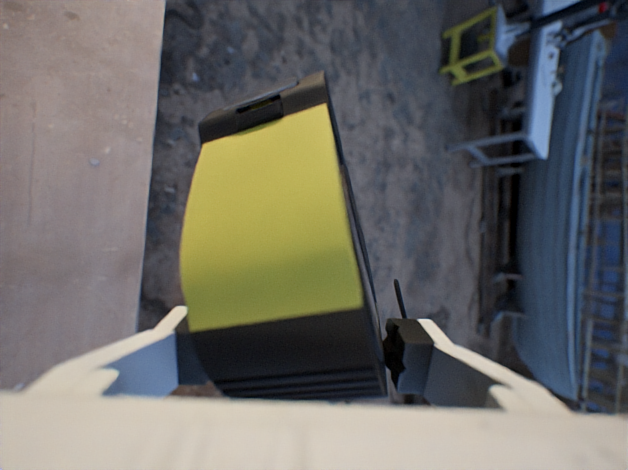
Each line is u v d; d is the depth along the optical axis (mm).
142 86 350
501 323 4854
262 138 78
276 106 80
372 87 1913
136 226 358
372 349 59
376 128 1980
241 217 65
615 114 4855
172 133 1090
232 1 1209
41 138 293
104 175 331
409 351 78
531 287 3420
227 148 81
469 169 3259
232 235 64
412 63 2236
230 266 62
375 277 2117
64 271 314
